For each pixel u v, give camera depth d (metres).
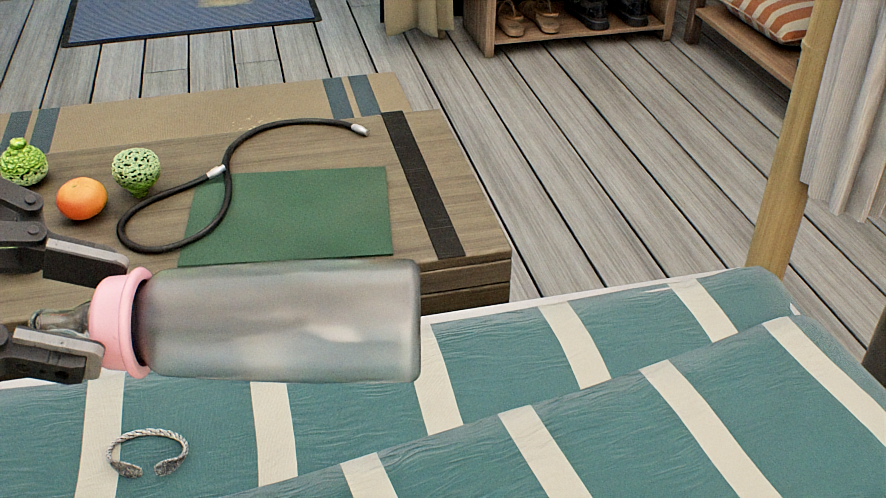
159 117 2.466
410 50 2.855
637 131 2.417
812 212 2.094
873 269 1.912
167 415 0.817
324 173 1.371
